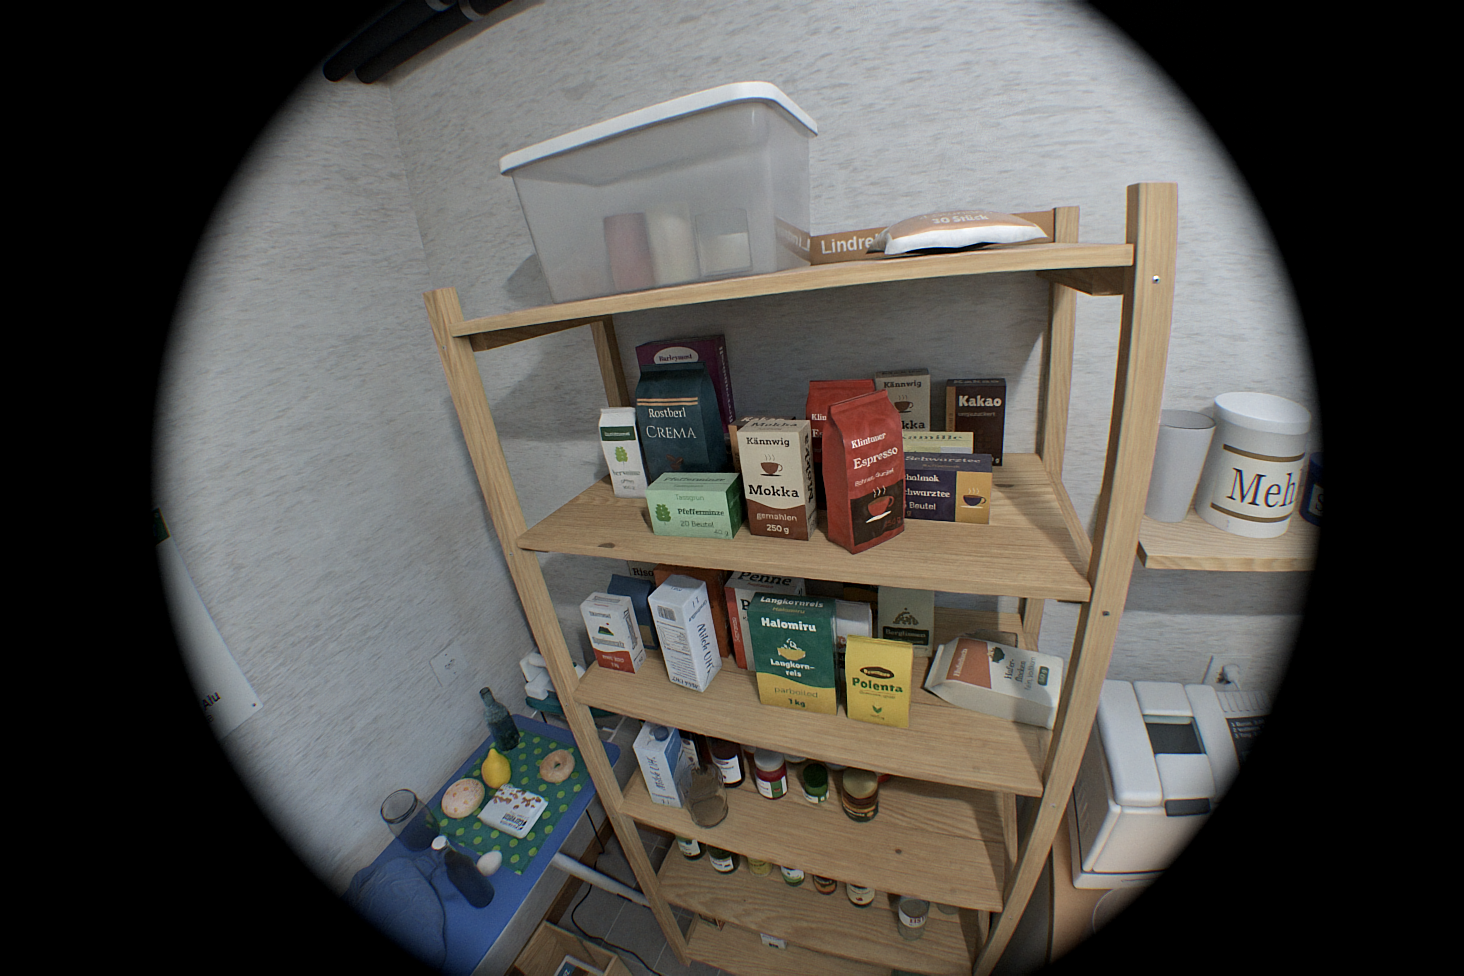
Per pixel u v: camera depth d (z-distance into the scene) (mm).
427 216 1099
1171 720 736
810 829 971
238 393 793
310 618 921
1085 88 613
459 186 1037
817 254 792
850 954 1011
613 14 791
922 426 834
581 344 1085
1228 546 593
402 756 1095
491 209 1032
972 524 660
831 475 618
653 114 528
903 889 832
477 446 746
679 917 1539
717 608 926
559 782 1119
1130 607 880
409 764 1110
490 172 997
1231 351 670
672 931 1291
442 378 1212
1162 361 401
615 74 834
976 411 792
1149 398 416
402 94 993
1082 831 754
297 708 881
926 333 833
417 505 1156
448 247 1111
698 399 738
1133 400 422
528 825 998
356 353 1006
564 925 1531
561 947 1386
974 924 1019
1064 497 723
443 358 702
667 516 727
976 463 655
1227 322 658
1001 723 742
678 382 754
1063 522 628
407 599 1130
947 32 648
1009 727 733
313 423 929
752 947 1351
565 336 1092
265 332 832
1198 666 869
